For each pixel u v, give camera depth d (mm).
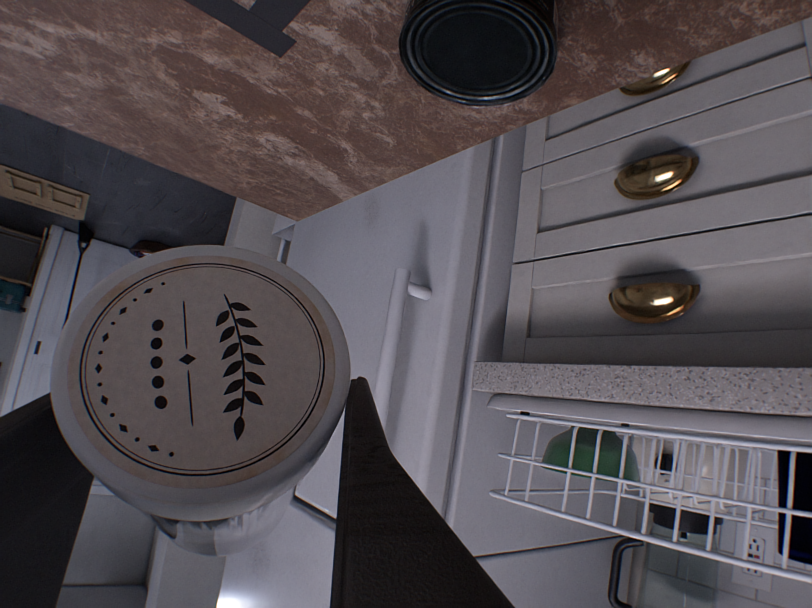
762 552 763
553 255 624
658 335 485
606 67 272
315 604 679
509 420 686
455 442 633
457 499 610
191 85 355
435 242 677
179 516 70
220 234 3152
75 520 81
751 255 430
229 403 73
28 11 286
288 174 488
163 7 275
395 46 286
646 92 564
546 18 213
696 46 241
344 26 275
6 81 374
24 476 69
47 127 1948
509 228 715
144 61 331
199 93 365
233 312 82
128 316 76
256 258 90
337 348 85
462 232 650
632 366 450
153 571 1370
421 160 419
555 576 740
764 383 356
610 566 855
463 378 648
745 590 770
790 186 414
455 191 671
